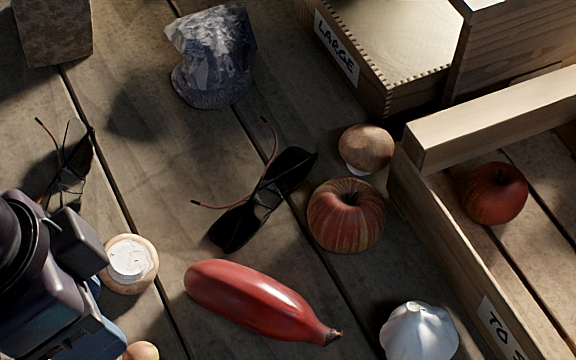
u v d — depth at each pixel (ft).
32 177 2.452
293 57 2.780
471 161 2.514
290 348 2.159
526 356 1.976
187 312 2.210
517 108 2.238
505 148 2.549
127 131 2.568
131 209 2.398
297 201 2.434
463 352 2.169
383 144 2.423
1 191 2.419
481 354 2.168
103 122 2.585
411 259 2.331
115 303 2.218
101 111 2.612
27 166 2.475
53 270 1.571
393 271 2.306
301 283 2.274
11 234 1.514
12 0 2.405
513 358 2.041
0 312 1.541
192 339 2.165
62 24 2.542
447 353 2.057
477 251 2.325
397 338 2.039
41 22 2.504
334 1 2.863
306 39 2.832
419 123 2.194
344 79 2.707
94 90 2.662
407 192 2.302
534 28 2.419
